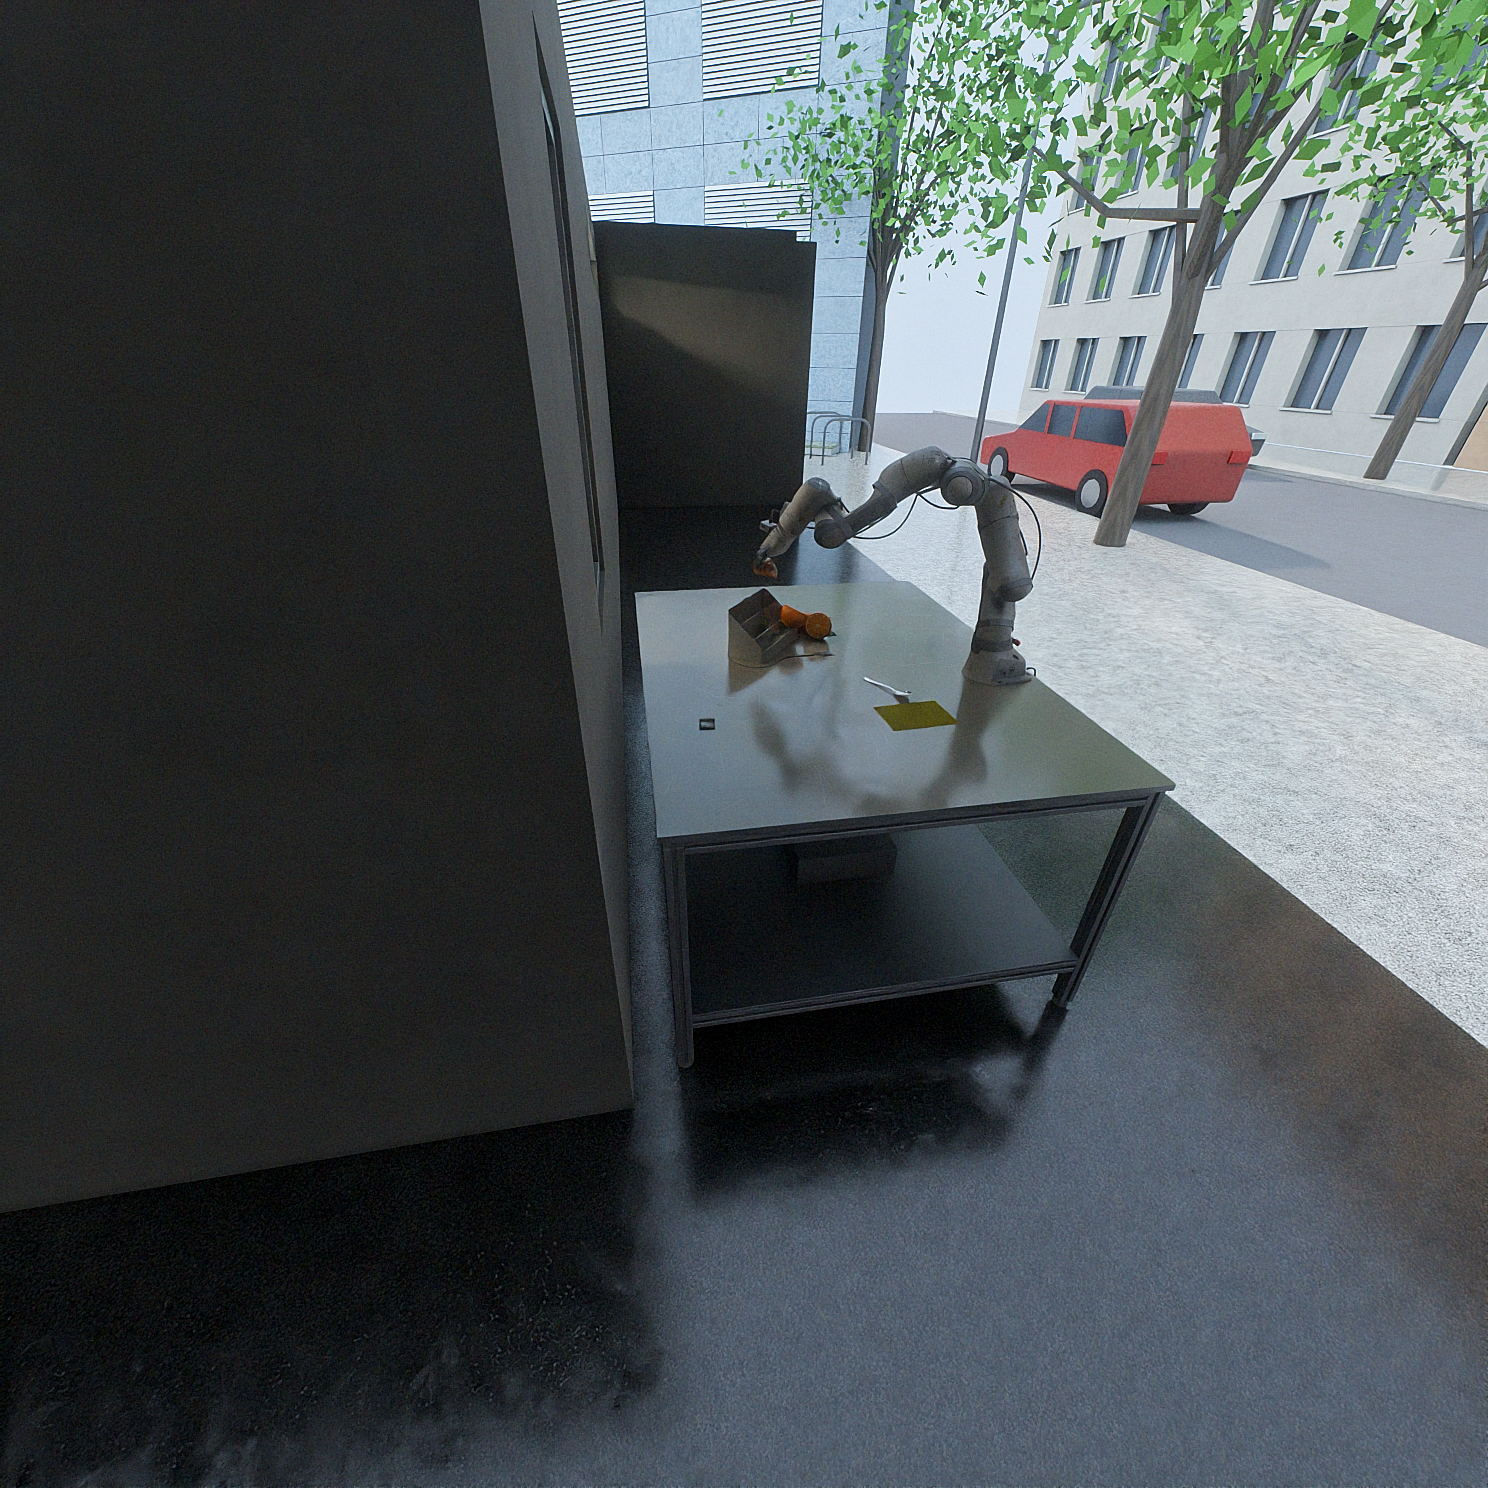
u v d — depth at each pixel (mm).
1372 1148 1693
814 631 2343
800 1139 1694
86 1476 1173
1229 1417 1257
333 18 651
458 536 924
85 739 982
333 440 838
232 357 776
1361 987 2132
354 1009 1379
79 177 677
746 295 7648
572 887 1307
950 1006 2049
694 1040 1936
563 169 2030
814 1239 1502
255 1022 1348
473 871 1242
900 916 2060
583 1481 1175
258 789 1075
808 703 1932
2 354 739
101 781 1021
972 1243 1500
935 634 2432
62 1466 1183
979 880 2207
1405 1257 1487
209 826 1095
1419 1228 1537
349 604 947
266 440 825
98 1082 1359
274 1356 1316
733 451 8525
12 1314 1368
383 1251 1472
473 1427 1232
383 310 778
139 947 1199
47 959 1177
